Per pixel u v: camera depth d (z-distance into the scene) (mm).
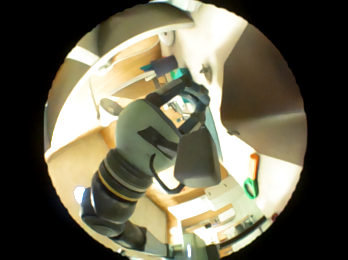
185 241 250
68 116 354
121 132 68
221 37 68
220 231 1265
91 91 215
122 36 74
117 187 55
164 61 272
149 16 62
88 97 417
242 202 1616
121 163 63
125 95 524
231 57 74
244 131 72
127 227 75
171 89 86
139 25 70
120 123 69
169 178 2158
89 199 52
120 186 57
